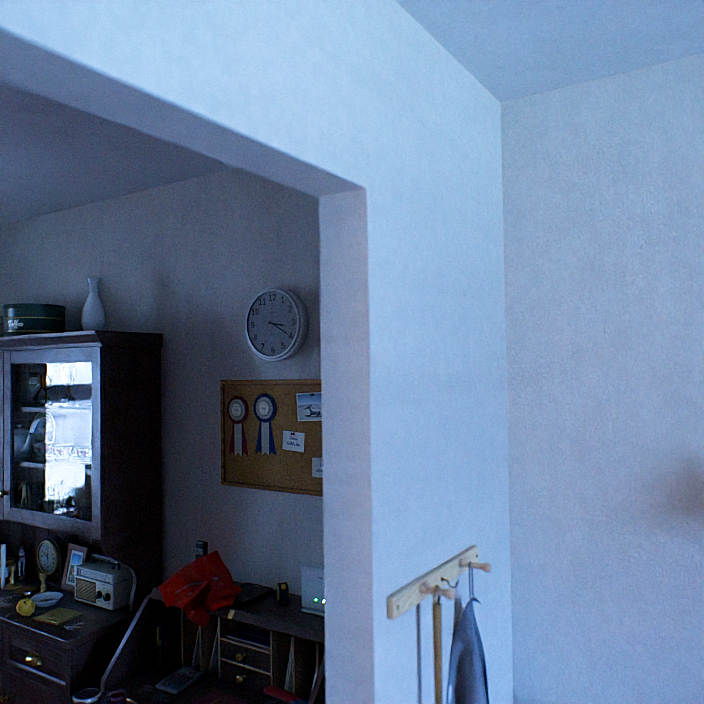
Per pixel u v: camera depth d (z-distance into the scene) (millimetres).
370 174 1326
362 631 1300
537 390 1920
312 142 1159
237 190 2590
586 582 1834
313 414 2351
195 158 2477
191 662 2438
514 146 1972
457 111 1715
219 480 2614
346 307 1336
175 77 892
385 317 1361
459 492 1655
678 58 1726
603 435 1817
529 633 1919
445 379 1603
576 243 1867
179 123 960
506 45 1644
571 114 1881
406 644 1397
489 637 1797
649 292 1759
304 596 2191
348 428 1328
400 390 1407
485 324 1840
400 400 1406
